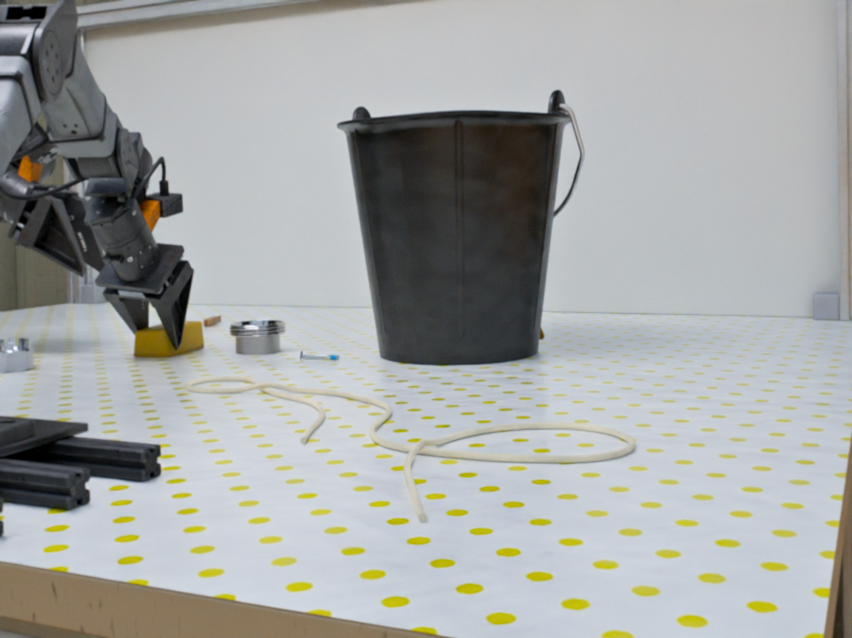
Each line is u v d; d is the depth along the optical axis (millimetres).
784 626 436
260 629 475
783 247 1611
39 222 1324
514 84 1793
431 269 1175
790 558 519
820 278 1589
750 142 1628
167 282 1269
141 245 1247
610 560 523
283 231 2004
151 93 2133
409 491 648
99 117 1099
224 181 2061
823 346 1274
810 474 678
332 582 501
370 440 810
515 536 565
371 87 1914
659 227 1693
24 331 1666
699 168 1663
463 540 560
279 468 728
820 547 535
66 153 1131
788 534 557
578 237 1752
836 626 1691
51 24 938
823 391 973
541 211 1216
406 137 1159
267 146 2015
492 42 1809
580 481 674
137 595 506
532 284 1221
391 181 1179
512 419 878
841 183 1535
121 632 511
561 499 634
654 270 1698
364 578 505
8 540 579
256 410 946
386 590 489
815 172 1588
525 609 461
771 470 691
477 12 1819
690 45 1663
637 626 440
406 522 595
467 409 927
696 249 1668
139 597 505
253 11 2020
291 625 468
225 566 528
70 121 1083
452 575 507
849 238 1541
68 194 1399
